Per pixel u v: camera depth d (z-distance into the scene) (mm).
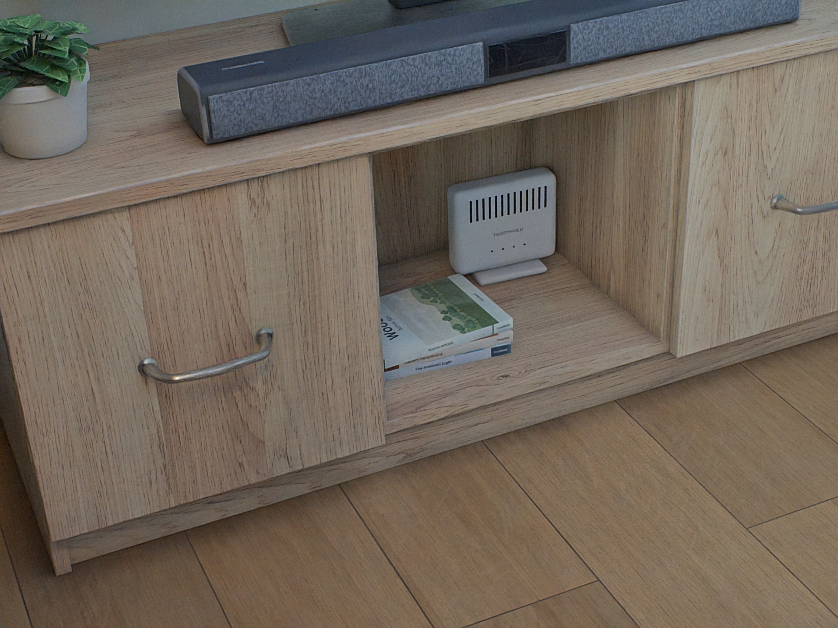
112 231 1384
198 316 1469
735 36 1628
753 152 1678
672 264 1735
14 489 1709
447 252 2010
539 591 1521
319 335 1543
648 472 1690
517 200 1900
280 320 1513
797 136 1695
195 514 1627
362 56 1451
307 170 1441
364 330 1564
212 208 1417
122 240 1393
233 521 1642
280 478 1654
